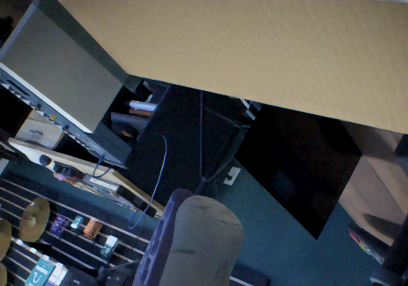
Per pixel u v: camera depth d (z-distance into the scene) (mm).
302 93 343
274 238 2963
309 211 745
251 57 334
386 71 279
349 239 2706
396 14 238
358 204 999
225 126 3388
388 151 751
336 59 291
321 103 342
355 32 263
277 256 2901
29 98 2020
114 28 393
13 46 455
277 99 367
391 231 1043
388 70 277
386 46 261
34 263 4058
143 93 3512
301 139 694
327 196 764
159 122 3047
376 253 972
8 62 456
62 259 3890
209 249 83
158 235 87
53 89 485
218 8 303
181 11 326
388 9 237
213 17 314
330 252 2734
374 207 972
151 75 439
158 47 386
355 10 249
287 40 298
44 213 4173
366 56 276
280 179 687
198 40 348
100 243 3733
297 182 711
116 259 3571
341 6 251
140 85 3480
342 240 2726
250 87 371
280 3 272
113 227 3754
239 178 3303
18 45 458
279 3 272
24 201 4517
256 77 354
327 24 268
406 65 266
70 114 501
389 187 860
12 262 4224
